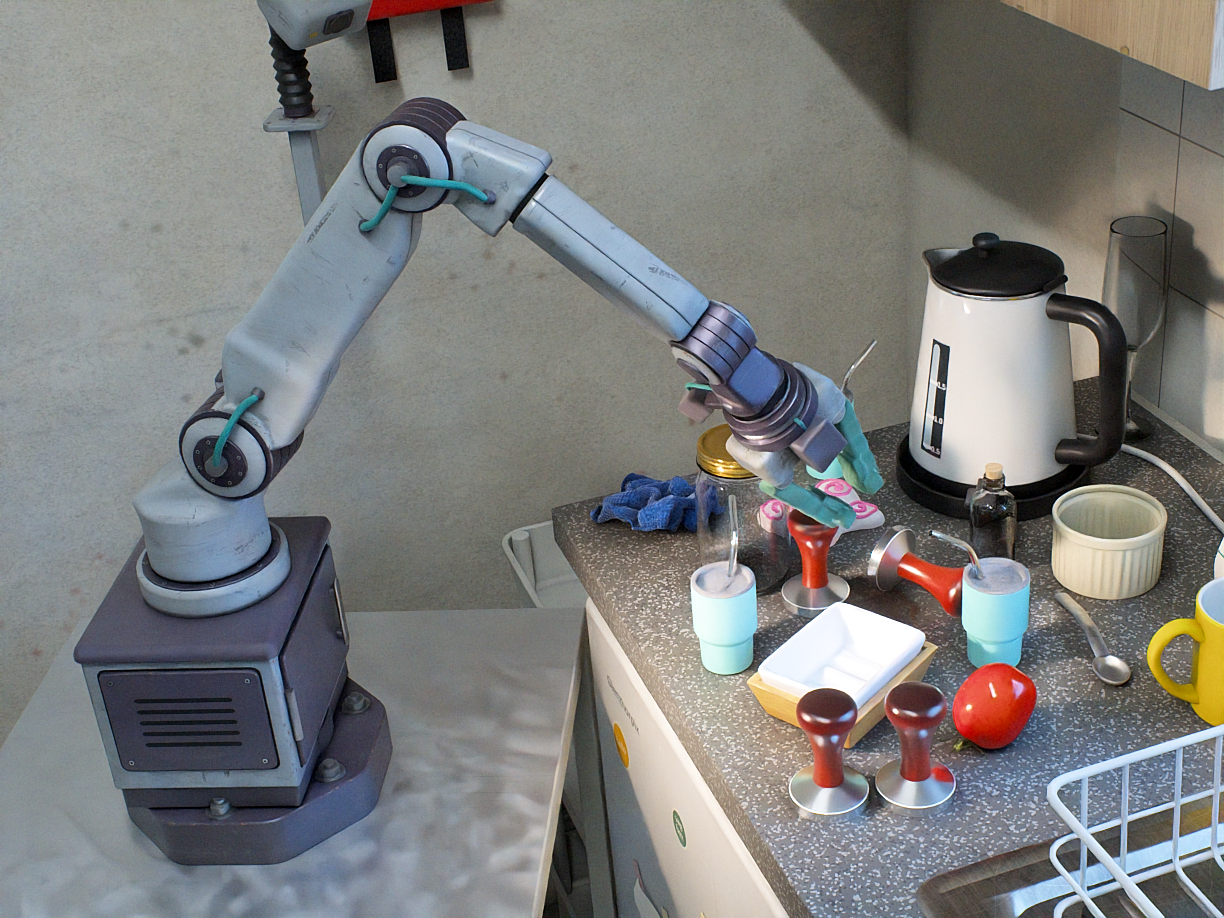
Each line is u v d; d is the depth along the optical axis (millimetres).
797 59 2068
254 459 1336
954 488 1604
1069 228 1852
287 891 1427
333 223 1235
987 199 2007
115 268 1901
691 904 1529
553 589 2201
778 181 2131
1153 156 1661
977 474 1586
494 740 1582
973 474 1588
